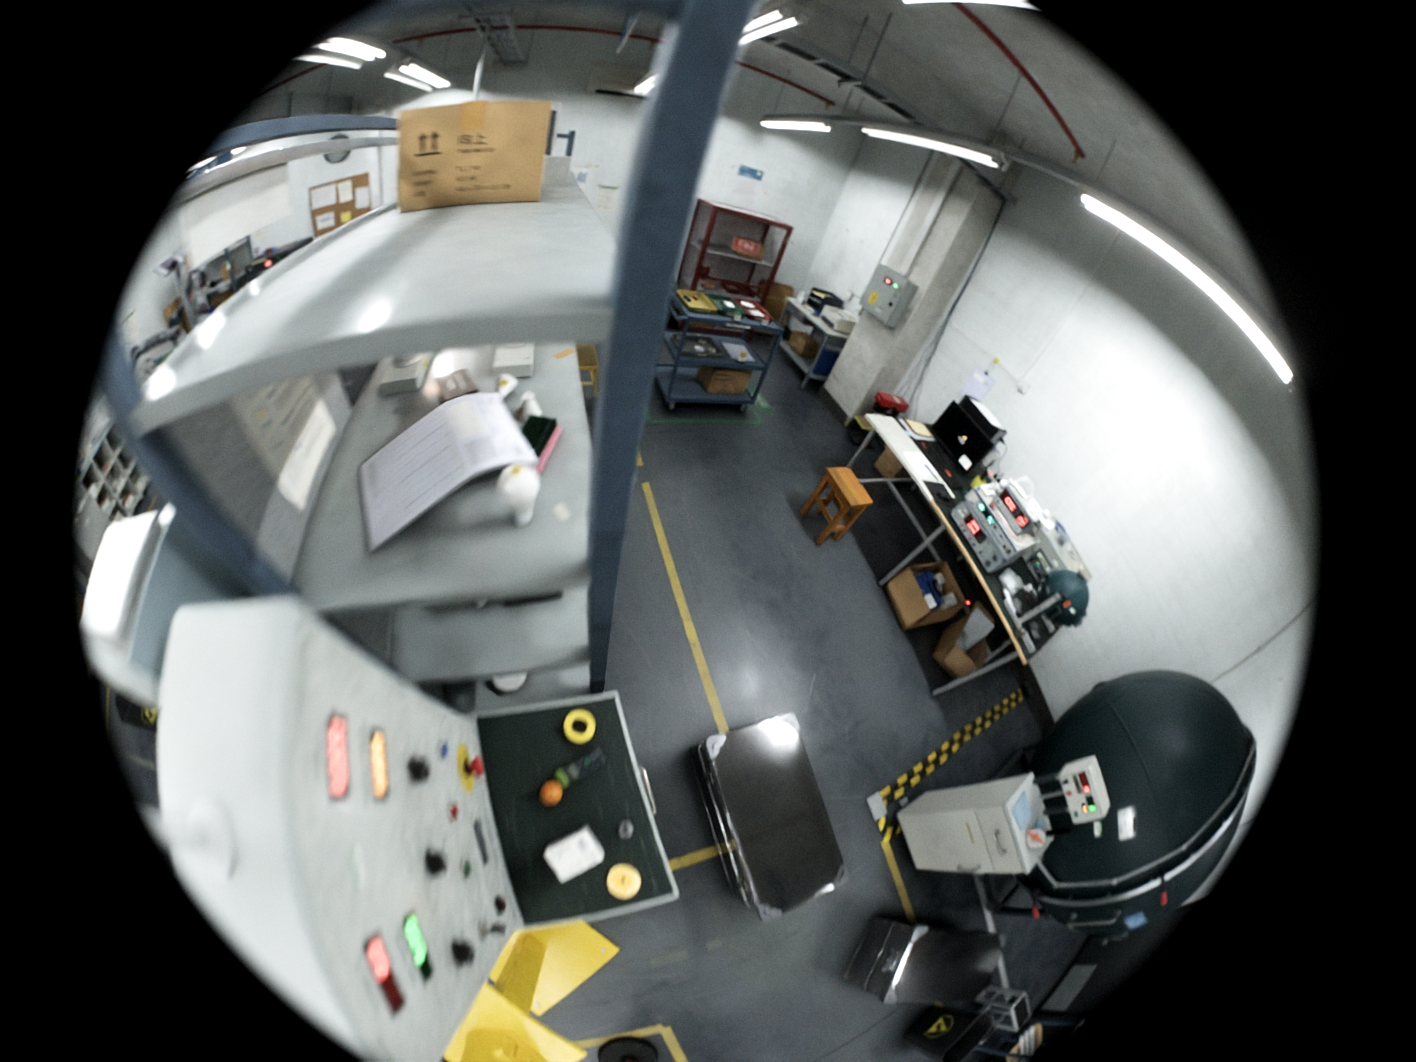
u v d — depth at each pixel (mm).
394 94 1100
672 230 194
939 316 2680
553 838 623
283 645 189
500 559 509
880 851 1420
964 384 2615
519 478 471
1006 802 958
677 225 192
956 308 2507
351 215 1856
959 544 1843
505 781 670
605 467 358
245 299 177
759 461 2955
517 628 837
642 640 1886
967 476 2351
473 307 206
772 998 874
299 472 408
